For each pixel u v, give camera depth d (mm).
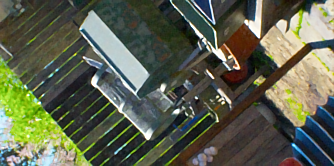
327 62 5462
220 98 7635
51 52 10080
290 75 6832
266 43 6653
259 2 3870
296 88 6996
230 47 4673
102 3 6001
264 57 7184
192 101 7457
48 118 12510
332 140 4292
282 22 4927
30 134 12086
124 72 6006
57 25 10144
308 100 6923
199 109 8080
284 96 7768
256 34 4463
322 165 4292
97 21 6002
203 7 3894
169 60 5938
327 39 5056
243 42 4721
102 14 5985
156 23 6005
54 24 10150
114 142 9794
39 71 10046
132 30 5941
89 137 9832
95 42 6083
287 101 7781
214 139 5459
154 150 9735
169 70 6172
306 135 4335
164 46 5893
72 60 10038
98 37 6048
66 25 10132
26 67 10072
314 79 6178
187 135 9735
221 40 4296
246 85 7272
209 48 4955
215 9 3704
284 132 9383
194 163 5360
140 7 6031
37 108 12501
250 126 5454
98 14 5987
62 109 9927
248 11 4233
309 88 6560
